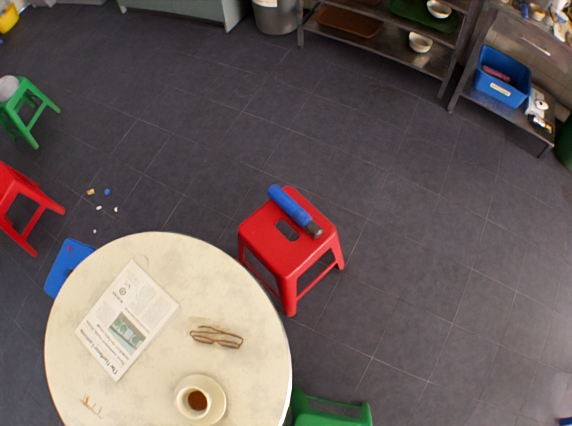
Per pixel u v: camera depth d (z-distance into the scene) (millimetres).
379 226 1774
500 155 1913
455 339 1540
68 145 2064
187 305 918
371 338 1570
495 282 1631
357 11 1778
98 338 877
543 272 1629
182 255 971
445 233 1745
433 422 1393
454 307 1600
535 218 1750
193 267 957
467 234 1737
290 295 1396
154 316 901
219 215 1828
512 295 1598
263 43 2304
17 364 1518
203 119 2065
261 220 1322
